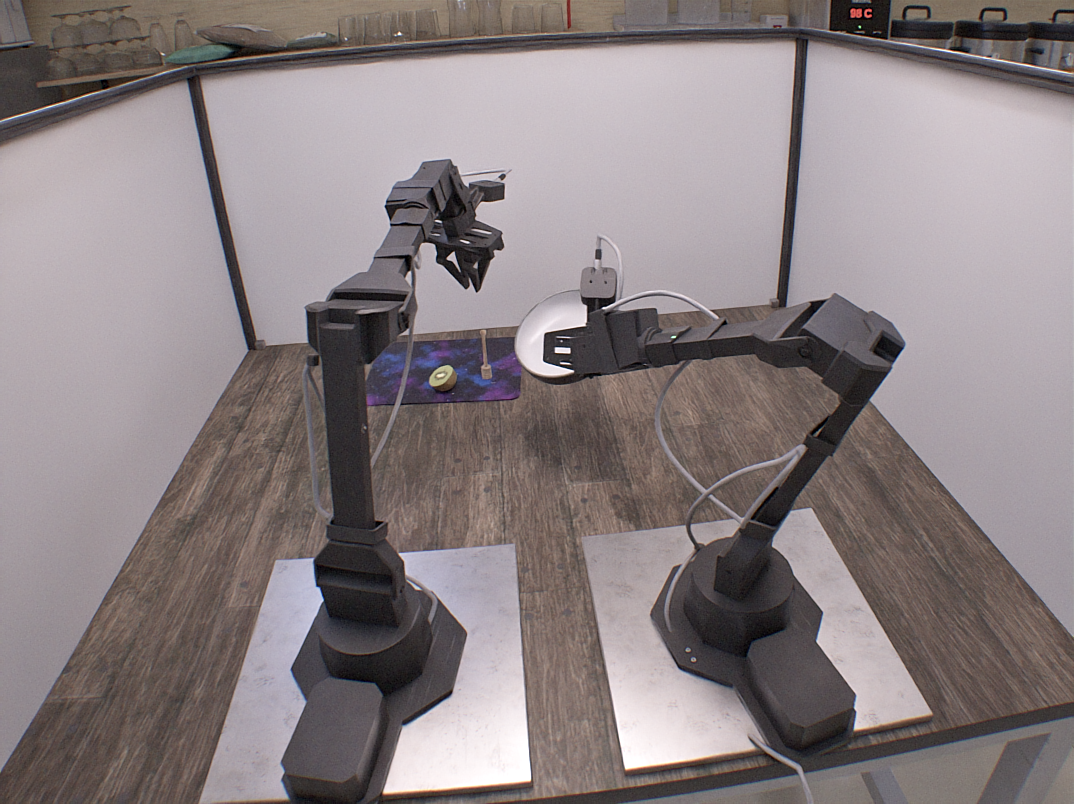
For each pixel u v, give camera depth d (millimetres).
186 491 1105
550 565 947
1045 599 812
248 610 876
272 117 1377
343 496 722
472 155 1454
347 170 1439
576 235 1550
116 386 989
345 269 1528
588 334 826
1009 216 854
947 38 2073
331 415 709
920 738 680
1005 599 827
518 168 1475
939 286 1027
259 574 937
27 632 729
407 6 2186
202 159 1372
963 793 1320
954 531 948
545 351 949
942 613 819
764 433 1203
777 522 737
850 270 1318
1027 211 819
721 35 1382
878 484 1057
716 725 699
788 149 1516
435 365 1467
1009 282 864
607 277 916
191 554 971
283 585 903
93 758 678
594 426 1250
